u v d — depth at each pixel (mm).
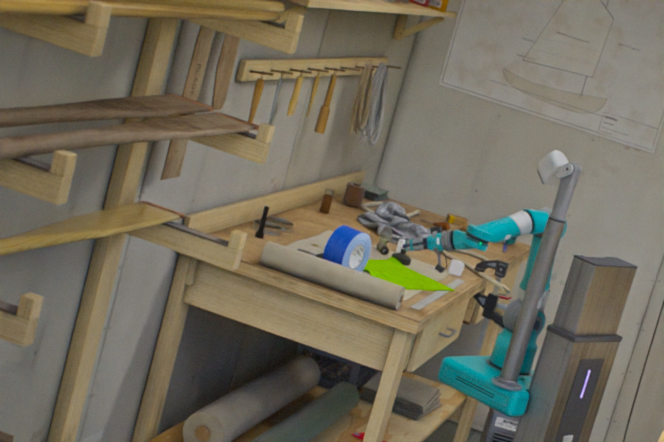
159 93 4197
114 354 4605
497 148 6675
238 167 5095
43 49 3602
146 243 4562
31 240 3524
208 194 4914
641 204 6602
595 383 4915
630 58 6507
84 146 3293
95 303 4244
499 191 6704
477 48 6617
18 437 4157
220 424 5085
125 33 3982
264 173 5360
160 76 4167
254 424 5286
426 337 4938
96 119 3624
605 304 4825
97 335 4328
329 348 4817
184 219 4777
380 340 4783
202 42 4302
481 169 6702
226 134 4120
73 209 4025
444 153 6721
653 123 6534
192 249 4191
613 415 6775
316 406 5465
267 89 5117
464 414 6480
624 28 6491
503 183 6695
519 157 6664
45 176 3049
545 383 4802
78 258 4151
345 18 5659
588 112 6576
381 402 4789
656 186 6578
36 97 3645
